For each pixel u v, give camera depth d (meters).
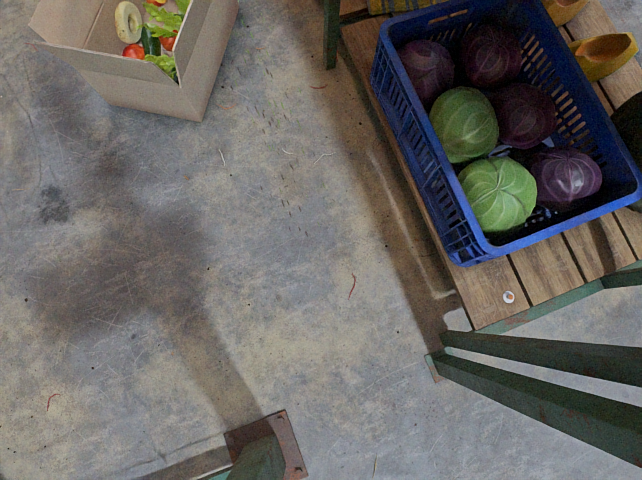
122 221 1.033
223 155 1.075
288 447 0.913
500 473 0.911
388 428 0.931
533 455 0.920
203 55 1.005
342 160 1.075
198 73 1.000
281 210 1.043
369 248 1.024
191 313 0.984
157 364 0.957
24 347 0.961
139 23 1.090
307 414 0.936
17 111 1.099
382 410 0.940
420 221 1.041
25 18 1.168
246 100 1.111
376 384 0.953
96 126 1.091
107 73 0.926
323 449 0.920
